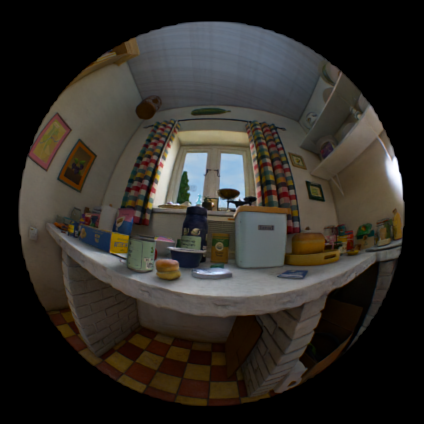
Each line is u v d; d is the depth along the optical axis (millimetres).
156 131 1023
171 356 347
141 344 375
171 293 170
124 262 269
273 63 424
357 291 277
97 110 464
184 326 620
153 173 852
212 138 1228
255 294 167
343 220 692
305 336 128
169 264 222
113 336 272
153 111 1001
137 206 721
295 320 170
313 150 994
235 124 1135
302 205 844
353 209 554
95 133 596
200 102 1258
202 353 429
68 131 264
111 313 368
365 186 374
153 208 850
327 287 146
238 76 774
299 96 773
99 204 891
